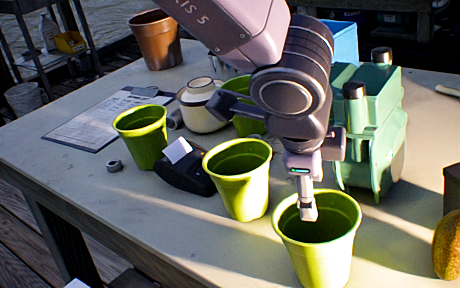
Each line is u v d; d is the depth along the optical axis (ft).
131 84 5.042
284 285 2.364
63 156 3.960
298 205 1.675
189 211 3.012
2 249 7.916
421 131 3.275
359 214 2.136
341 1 12.692
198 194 3.127
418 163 2.983
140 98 4.638
